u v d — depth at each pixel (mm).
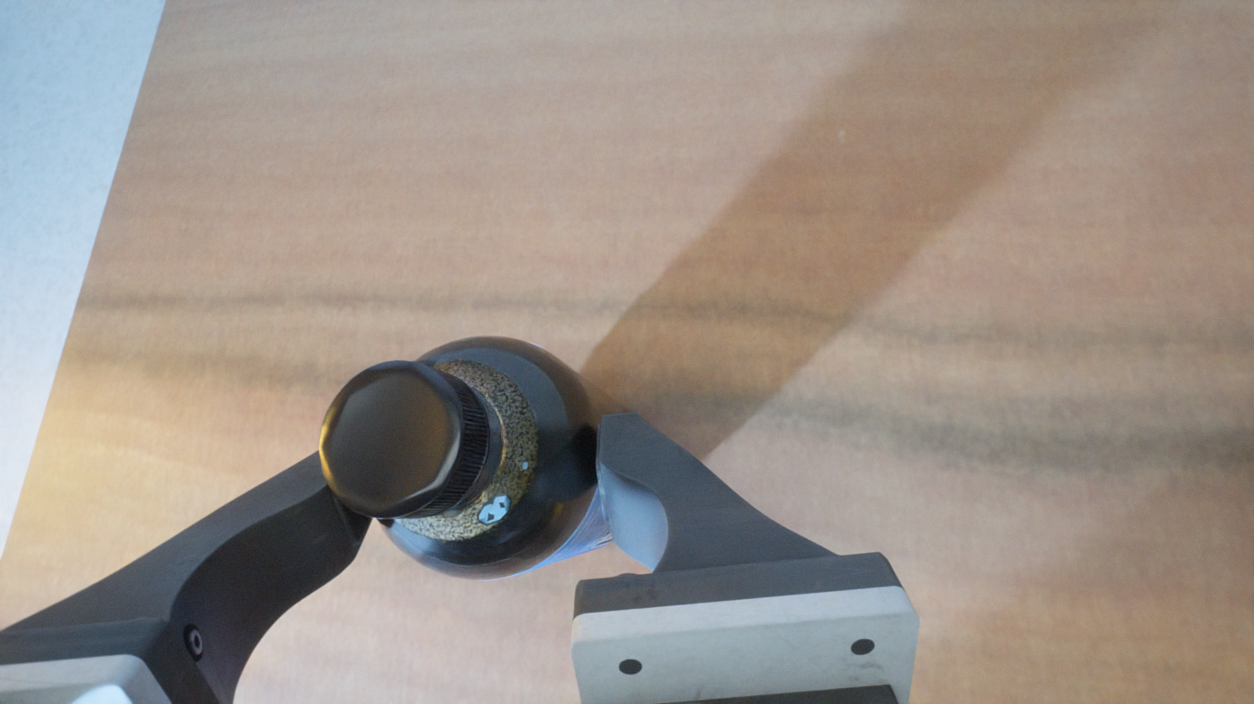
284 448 276
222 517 126
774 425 237
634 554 132
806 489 230
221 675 113
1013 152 243
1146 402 214
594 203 273
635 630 76
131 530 282
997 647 207
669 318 255
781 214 255
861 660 78
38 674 80
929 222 243
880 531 222
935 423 226
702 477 120
